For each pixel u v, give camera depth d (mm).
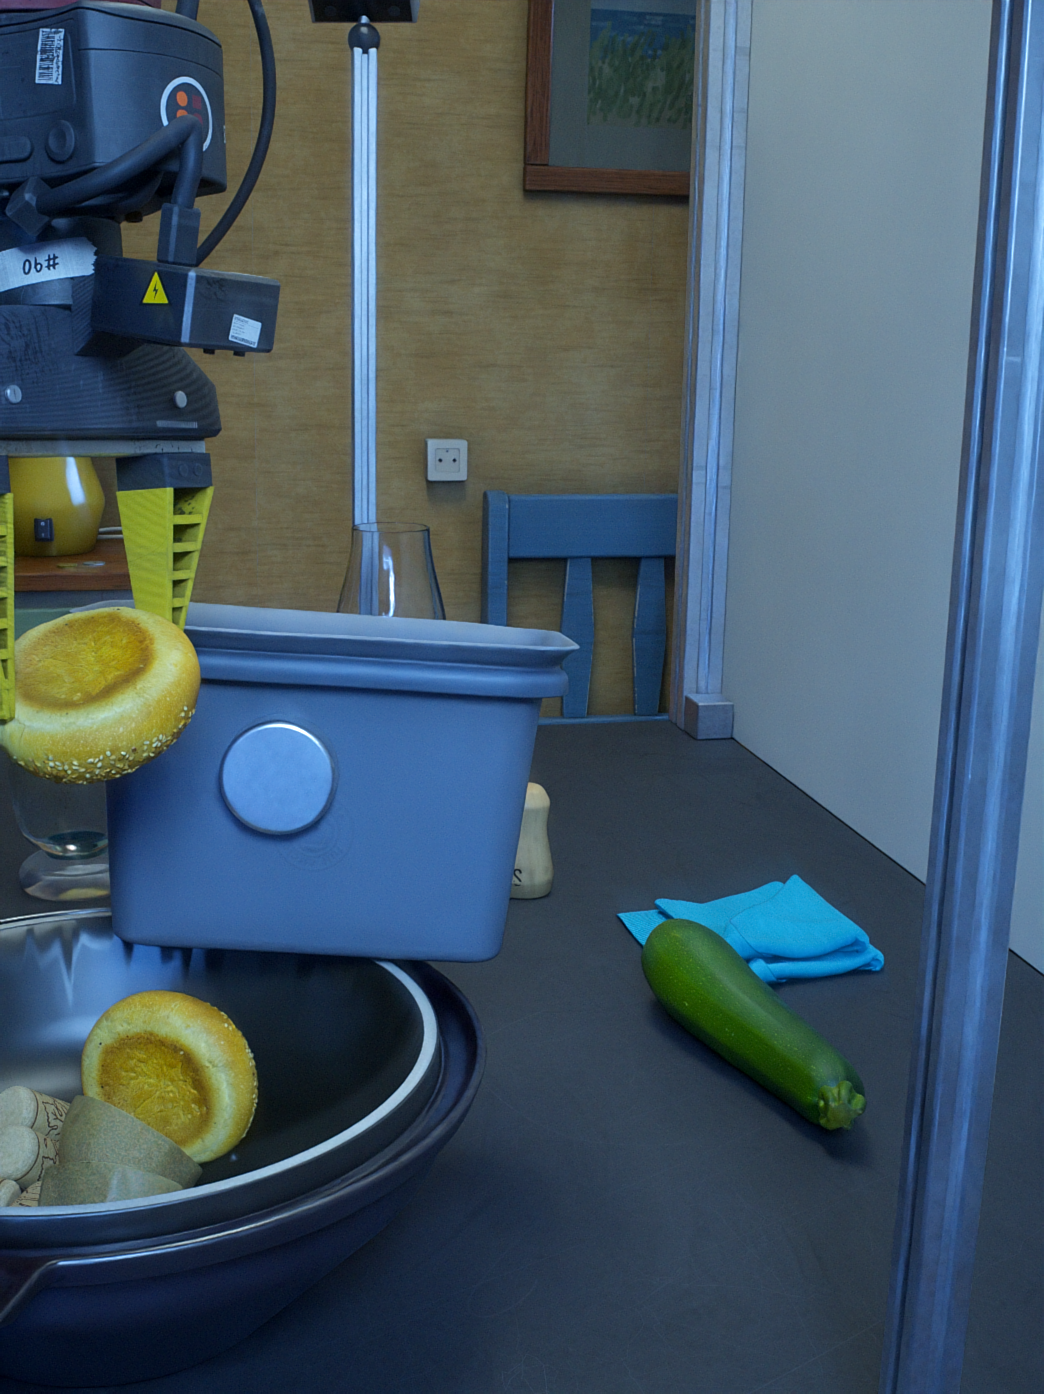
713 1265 652
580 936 1004
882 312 1145
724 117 1401
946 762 466
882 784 1172
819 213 1250
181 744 647
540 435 2132
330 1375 578
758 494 1406
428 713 650
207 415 561
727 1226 681
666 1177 720
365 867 660
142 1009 631
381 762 654
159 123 472
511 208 2055
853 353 1197
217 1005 721
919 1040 488
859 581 1201
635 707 2208
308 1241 518
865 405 1180
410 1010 644
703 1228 679
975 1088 480
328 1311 616
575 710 2190
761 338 1386
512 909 1048
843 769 1241
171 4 1917
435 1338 601
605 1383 577
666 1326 611
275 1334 601
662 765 1396
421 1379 577
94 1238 484
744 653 1454
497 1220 683
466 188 2038
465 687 638
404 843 661
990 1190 711
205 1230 494
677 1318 616
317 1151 522
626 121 2047
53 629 541
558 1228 678
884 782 1168
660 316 2127
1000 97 423
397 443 2097
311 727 641
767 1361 590
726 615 1500
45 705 508
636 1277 643
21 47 470
